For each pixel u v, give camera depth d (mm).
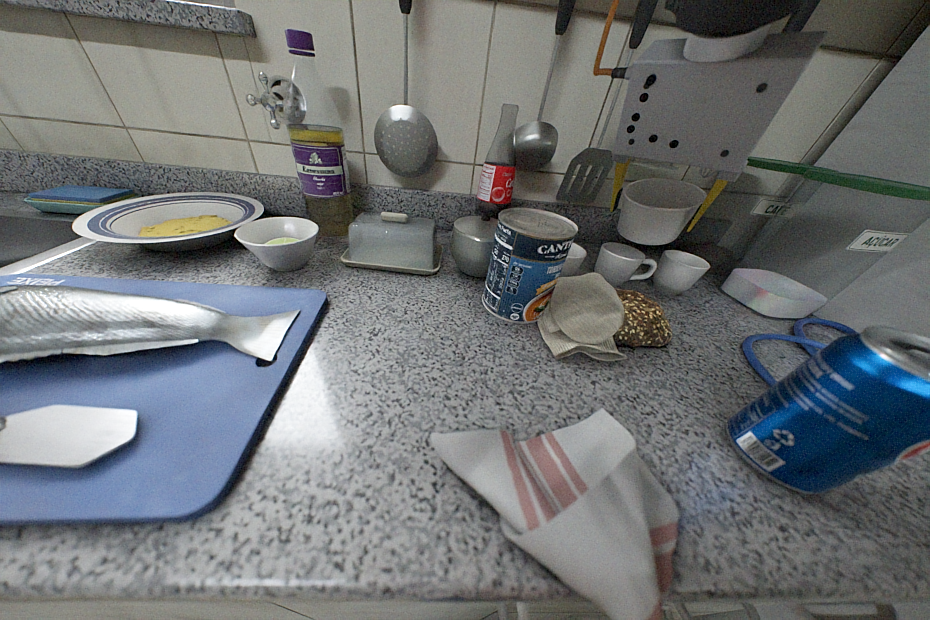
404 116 407
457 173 507
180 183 500
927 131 354
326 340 288
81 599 144
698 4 205
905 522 200
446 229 558
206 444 187
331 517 170
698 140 271
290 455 196
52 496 158
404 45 372
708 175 513
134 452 179
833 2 377
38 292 232
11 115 450
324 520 169
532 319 341
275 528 164
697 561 170
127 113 448
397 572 154
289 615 501
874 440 164
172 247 385
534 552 155
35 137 468
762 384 297
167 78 421
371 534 166
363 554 158
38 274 312
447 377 264
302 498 177
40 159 475
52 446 171
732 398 278
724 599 165
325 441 206
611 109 410
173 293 308
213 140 472
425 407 237
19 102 438
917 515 205
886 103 388
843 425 171
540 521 162
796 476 197
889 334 175
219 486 169
